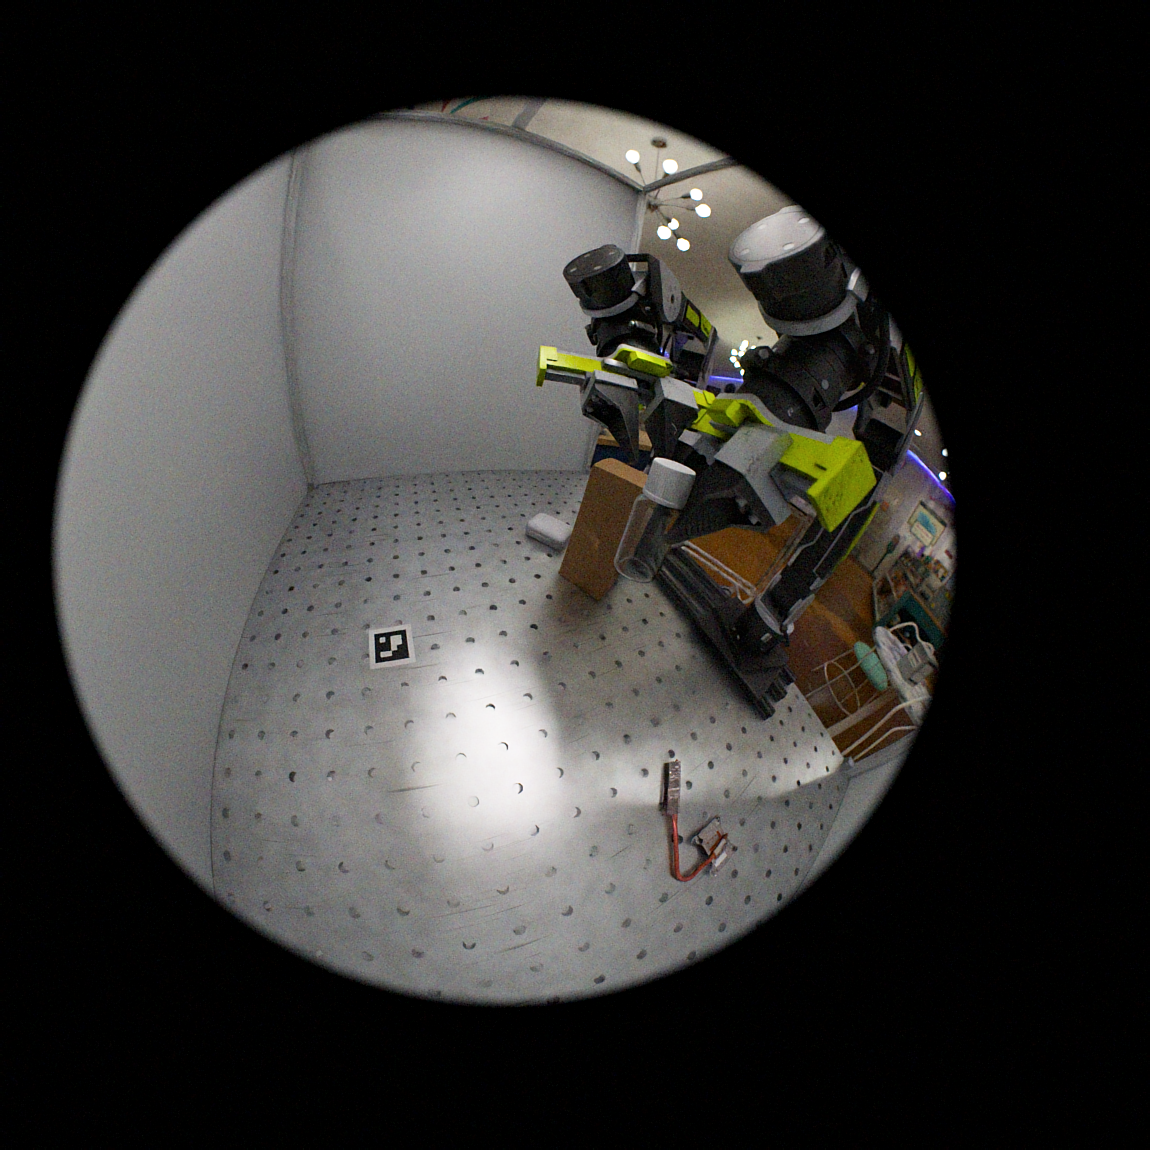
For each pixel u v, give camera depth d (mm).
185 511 190
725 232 942
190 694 153
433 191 265
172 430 151
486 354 600
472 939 84
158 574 142
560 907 115
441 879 134
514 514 642
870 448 117
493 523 601
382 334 485
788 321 60
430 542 523
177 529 176
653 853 151
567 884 135
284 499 490
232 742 175
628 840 168
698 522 134
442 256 395
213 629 225
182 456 176
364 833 155
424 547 508
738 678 322
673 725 277
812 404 72
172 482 164
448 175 239
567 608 431
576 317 581
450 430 714
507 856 160
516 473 845
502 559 508
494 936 89
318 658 299
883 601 1452
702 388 362
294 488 545
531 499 714
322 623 342
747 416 106
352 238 296
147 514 128
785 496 85
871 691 781
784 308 56
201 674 181
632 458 182
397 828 168
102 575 68
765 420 93
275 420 423
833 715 759
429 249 374
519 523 613
